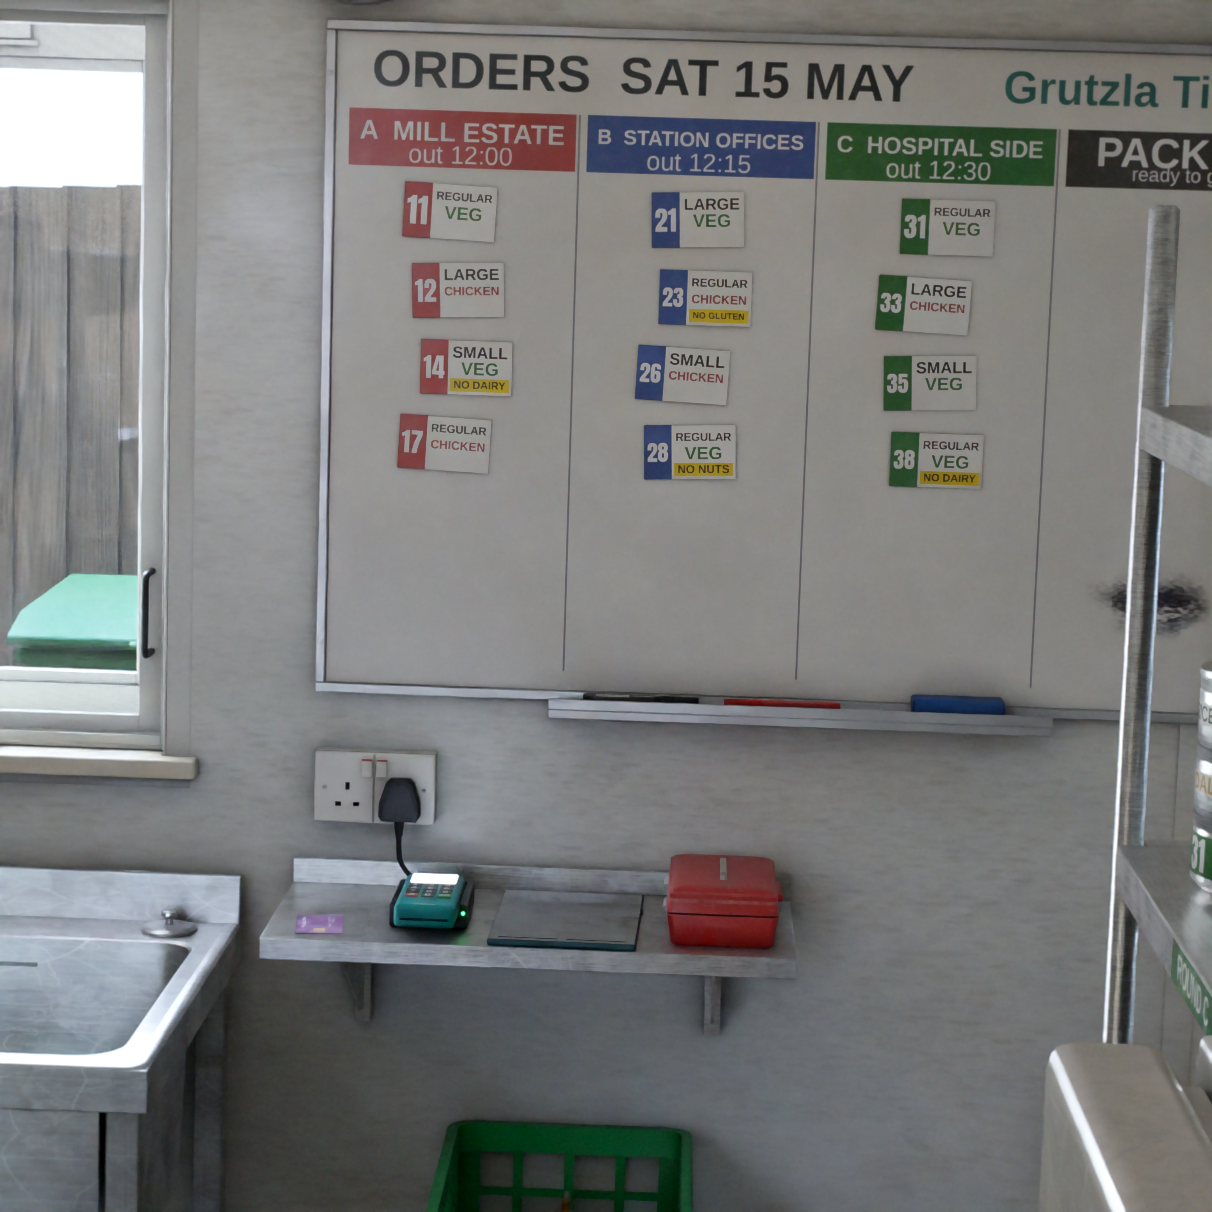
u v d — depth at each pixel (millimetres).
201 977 3339
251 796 3602
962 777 3570
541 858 3601
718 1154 3644
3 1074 2996
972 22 3450
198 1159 3587
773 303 3490
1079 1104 1156
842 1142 3637
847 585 3533
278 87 3486
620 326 3500
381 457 3530
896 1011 3612
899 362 3492
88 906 3594
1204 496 3504
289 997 3635
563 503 3530
